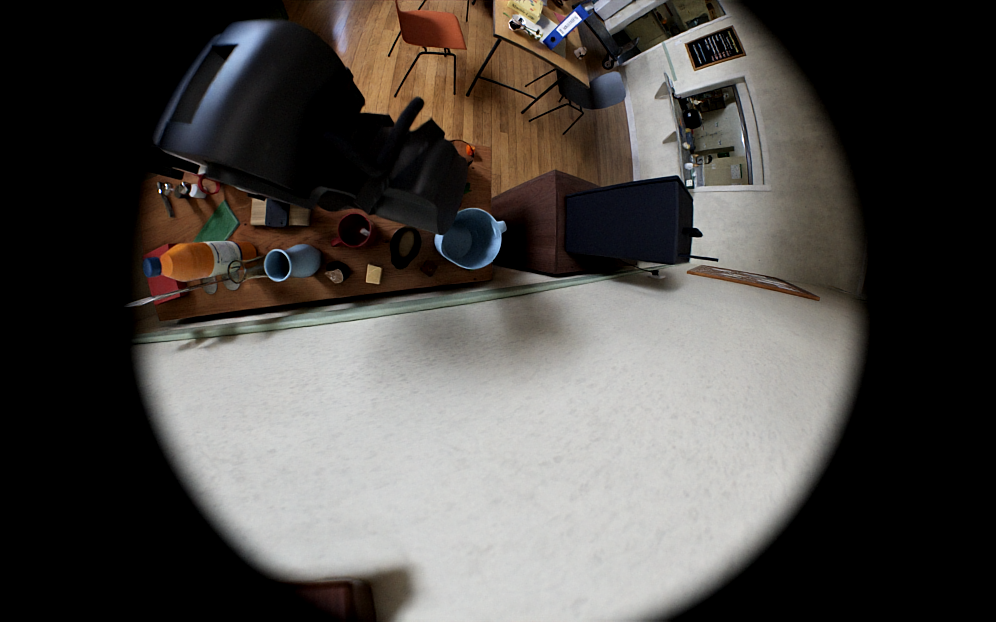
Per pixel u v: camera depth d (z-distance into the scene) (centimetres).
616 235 53.3
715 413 9.9
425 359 23.7
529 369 22.0
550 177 69.0
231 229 22.3
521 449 11.6
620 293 54.5
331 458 8.3
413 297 52.8
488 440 12.5
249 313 31.1
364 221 42.3
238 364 13.2
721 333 23.1
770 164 72.7
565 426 13.4
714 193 145.7
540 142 153.6
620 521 5.2
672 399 13.5
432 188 8.3
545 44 61.6
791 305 26.5
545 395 17.5
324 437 9.8
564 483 8.6
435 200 8.8
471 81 110.0
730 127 270.5
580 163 183.0
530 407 16.0
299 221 32.6
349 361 21.1
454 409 15.7
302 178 6.1
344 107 6.6
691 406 11.9
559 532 5.5
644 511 5.3
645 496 6.2
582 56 71.8
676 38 88.5
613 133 205.3
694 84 109.9
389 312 38.0
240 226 24.0
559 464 10.1
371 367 20.6
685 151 162.4
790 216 67.6
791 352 10.9
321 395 14.2
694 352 20.1
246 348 17.2
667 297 48.1
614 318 35.8
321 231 37.2
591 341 27.6
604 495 7.1
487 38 100.4
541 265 82.6
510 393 18.0
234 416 6.8
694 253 186.3
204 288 18.6
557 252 74.6
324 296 40.6
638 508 5.6
